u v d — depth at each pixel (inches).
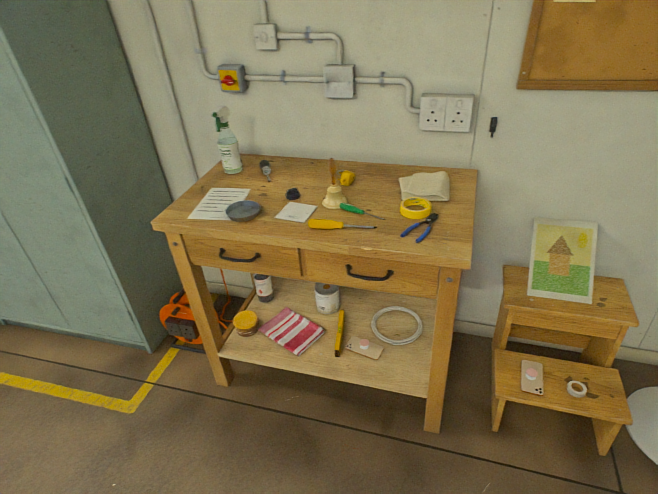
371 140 65.60
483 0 51.80
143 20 64.73
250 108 68.08
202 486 62.53
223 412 71.84
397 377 64.93
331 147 68.09
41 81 55.82
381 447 65.50
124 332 81.09
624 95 53.51
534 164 61.08
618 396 60.17
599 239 64.85
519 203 64.96
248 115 68.87
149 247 78.56
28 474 65.76
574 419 67.54
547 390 61.42
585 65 52.35
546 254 64.24
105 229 68.34
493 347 76.44
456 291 50.00
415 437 66.46
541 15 50.71
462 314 80.38
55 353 84.58
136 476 64.33
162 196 80.35
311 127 67.07
